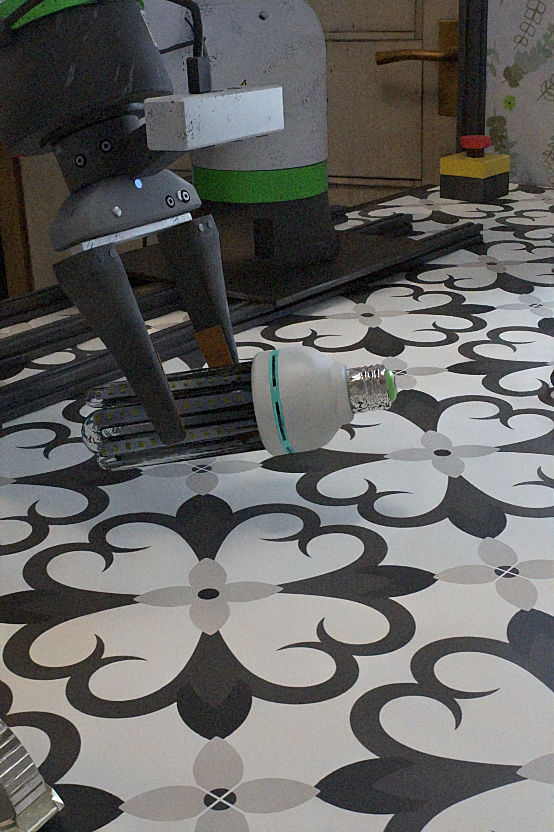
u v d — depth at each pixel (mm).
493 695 500
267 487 706
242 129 588
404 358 923
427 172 1845
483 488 695
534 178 1583
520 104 1562
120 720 492
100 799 445
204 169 1087
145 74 603
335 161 1899
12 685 519
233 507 682
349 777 453
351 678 516
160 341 924
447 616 562
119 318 605
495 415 803
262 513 673
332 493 695
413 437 772
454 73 1768
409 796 441
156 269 1112
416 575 600
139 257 1160
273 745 474
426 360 917
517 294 1085
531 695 499
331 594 585
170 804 442
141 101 625
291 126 1055
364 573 604
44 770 463
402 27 1789
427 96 1801
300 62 1041
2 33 578
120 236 627
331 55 1837
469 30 1552
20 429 808
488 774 452
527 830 421
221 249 1094
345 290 1105
